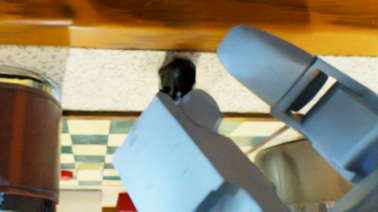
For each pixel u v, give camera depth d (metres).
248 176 0.091
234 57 0.147
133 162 0.108
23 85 0.247
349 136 0.120
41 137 0.244
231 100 0.304
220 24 0.209
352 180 0.122
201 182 0.087
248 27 0.147
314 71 0.135
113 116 0.326
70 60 0.244
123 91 0.289
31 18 0.205
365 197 0.088
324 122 0.129
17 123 0.236
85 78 0.269
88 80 0.272
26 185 0.227
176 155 0.095
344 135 0.122
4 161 0.225
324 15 0.214
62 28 0.209
